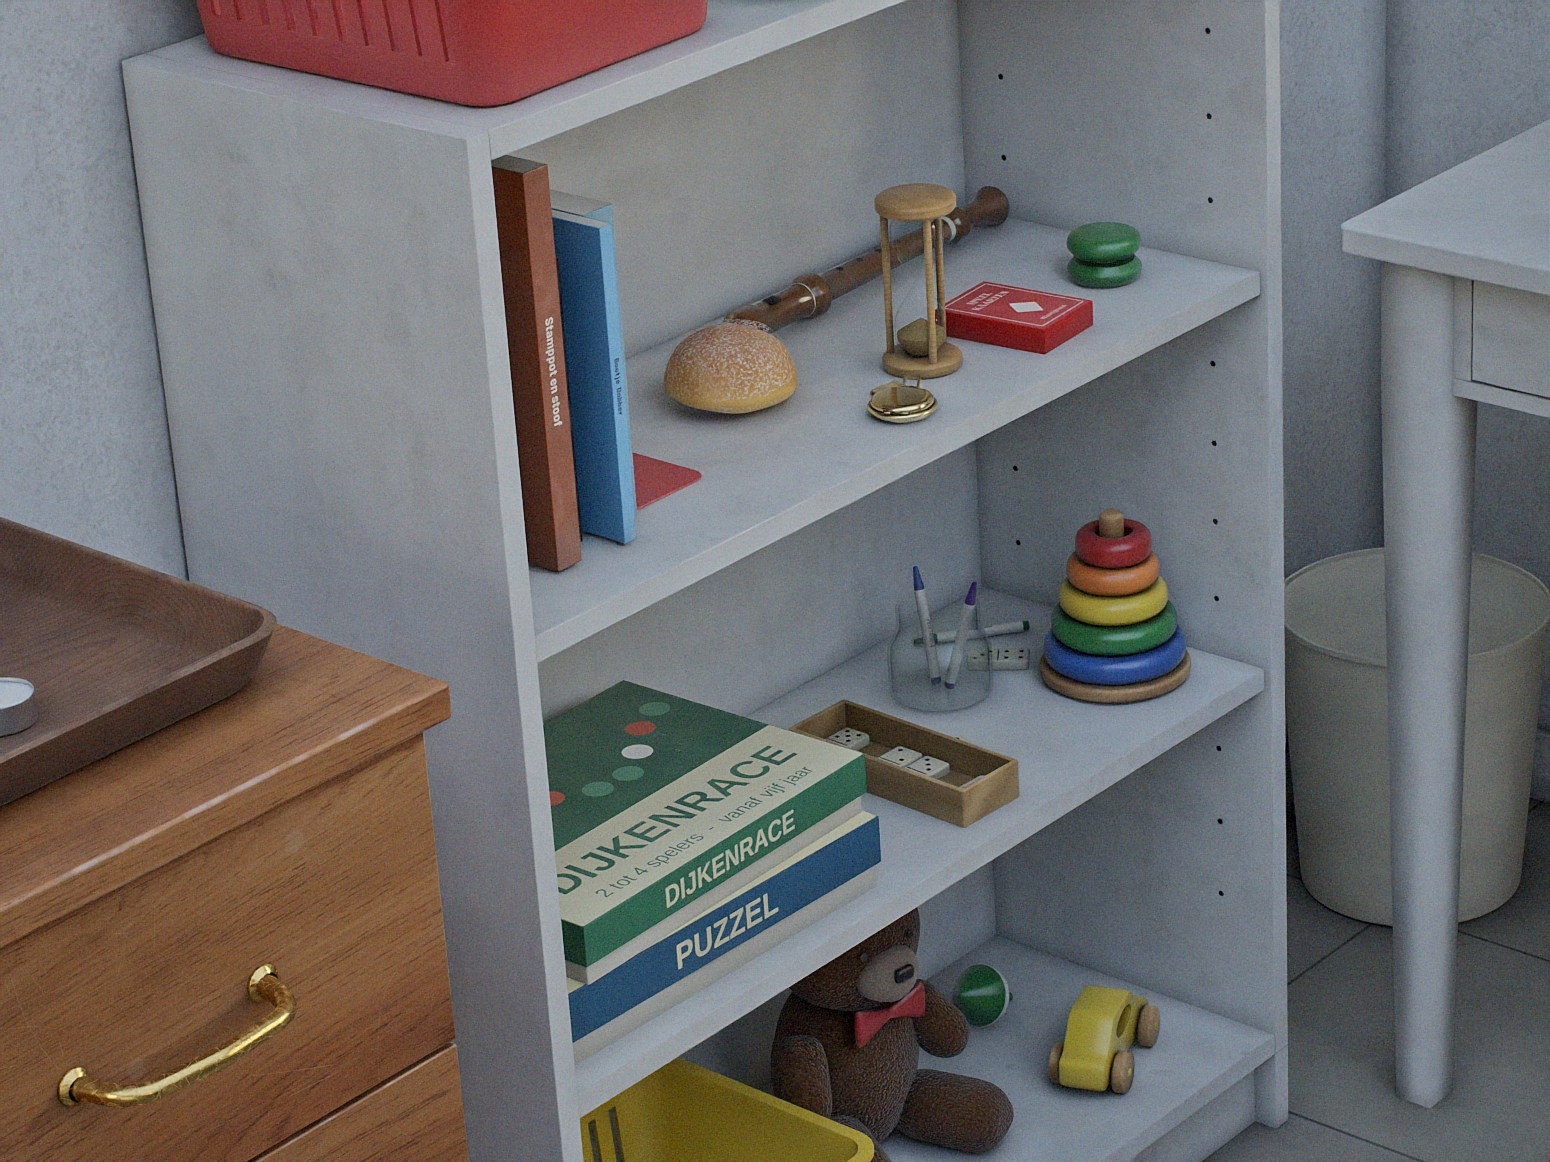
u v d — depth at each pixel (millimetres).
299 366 2429
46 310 2447
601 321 2461
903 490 3109
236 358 2468
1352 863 3483
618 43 2363
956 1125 3012
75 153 2436
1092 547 2984
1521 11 3423
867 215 2997
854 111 2957
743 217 2889
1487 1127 3193
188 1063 2020
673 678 2950
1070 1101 3100
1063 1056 3094
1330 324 3566
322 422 2433
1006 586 3198
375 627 2469
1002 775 2853
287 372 2439
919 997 2984
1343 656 3384
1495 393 2943
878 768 2877
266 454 2481
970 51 3027
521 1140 2554
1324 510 3631
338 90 2357
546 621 2425
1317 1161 3162
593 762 2744
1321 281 3538
